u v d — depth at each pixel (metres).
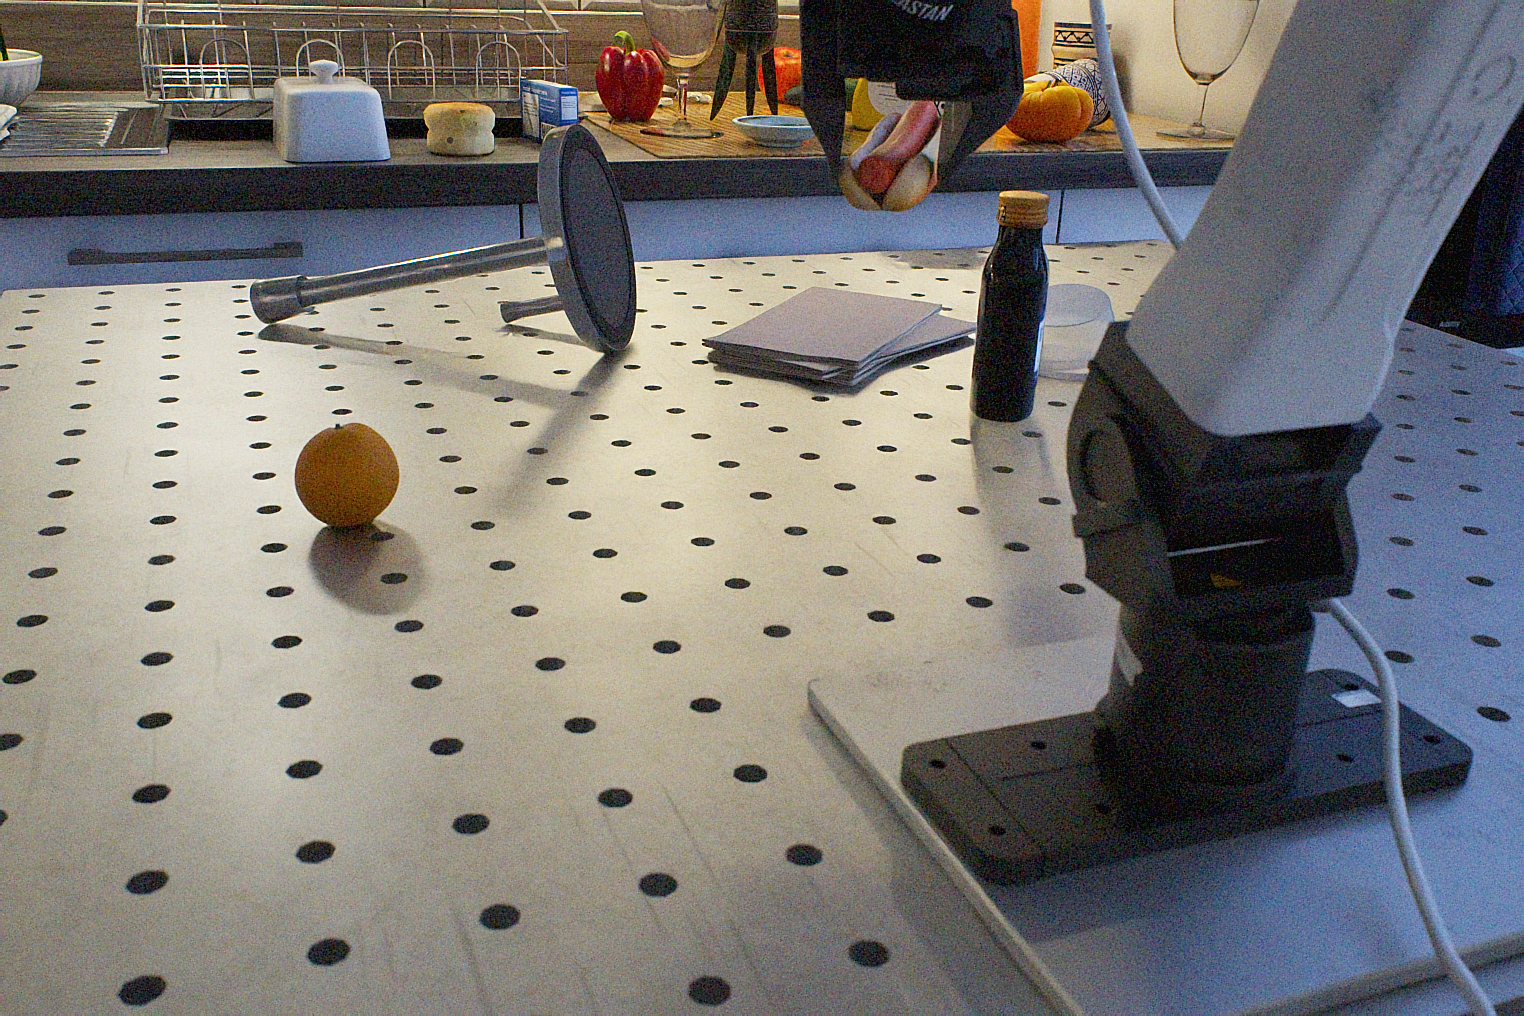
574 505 0.728
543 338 1.029
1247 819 0.456
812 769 0.502
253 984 0.390
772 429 0.860
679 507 0.739
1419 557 0.702
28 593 0.611
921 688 0.541
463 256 0.989
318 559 0.655
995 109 0.662
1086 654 0.573
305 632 0.586
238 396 0.877
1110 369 0.452
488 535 0.688
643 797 0.482
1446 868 0.445
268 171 1.213
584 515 0.722
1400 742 0.497
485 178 1.279
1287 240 0.384
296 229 1.261
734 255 1.415
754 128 1.400
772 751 0.512
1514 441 0.882
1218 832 0.454
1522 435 0.894
